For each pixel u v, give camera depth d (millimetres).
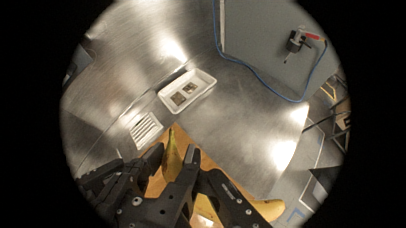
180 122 407
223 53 613
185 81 508
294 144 312
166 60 408
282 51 365
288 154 300
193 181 56
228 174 302
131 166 62
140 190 60
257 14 311
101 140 344
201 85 483
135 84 368
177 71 481
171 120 415
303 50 279
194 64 532
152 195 281
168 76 461
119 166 61
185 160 79
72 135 214
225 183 54
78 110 211
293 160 993
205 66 557
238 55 593
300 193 771
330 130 1037
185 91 473
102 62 214
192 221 234
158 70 412
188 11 300
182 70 500
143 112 451
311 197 692
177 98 457
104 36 169
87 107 240
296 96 410
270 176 278
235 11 366
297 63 343
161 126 398
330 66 213
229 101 430
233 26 451
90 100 241
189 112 424
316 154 944
